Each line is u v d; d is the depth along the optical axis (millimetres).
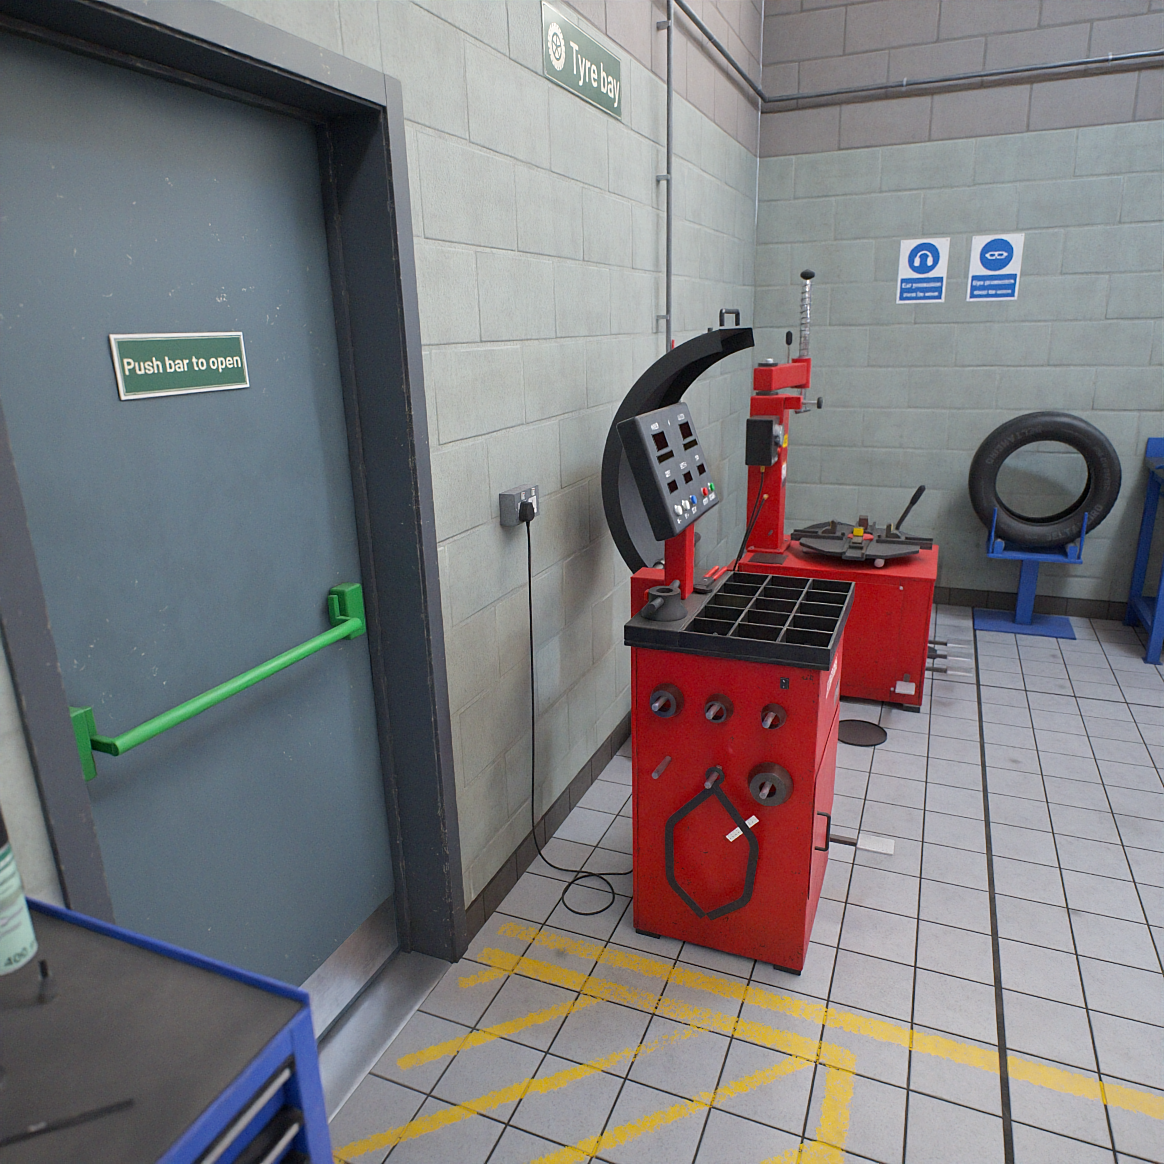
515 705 2465
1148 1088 1838
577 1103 1836
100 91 1286
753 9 4285
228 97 1494
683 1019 2051
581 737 2983
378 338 1804
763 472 3670
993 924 2345
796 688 1957
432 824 2135
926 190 4413
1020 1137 1735
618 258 2893
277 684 1758
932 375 4642
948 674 3987
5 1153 759
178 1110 797
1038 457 4554
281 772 1793
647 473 1994
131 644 1425
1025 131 4182
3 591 1055
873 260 4598
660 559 2669
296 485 1757
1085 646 4280
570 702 2855
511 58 2109
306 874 1899
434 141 1839
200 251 1482
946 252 4451
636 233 3030
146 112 1361
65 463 1288
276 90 1506
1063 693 3757
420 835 2162
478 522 2166
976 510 4445
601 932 2351
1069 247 4242
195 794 1582
